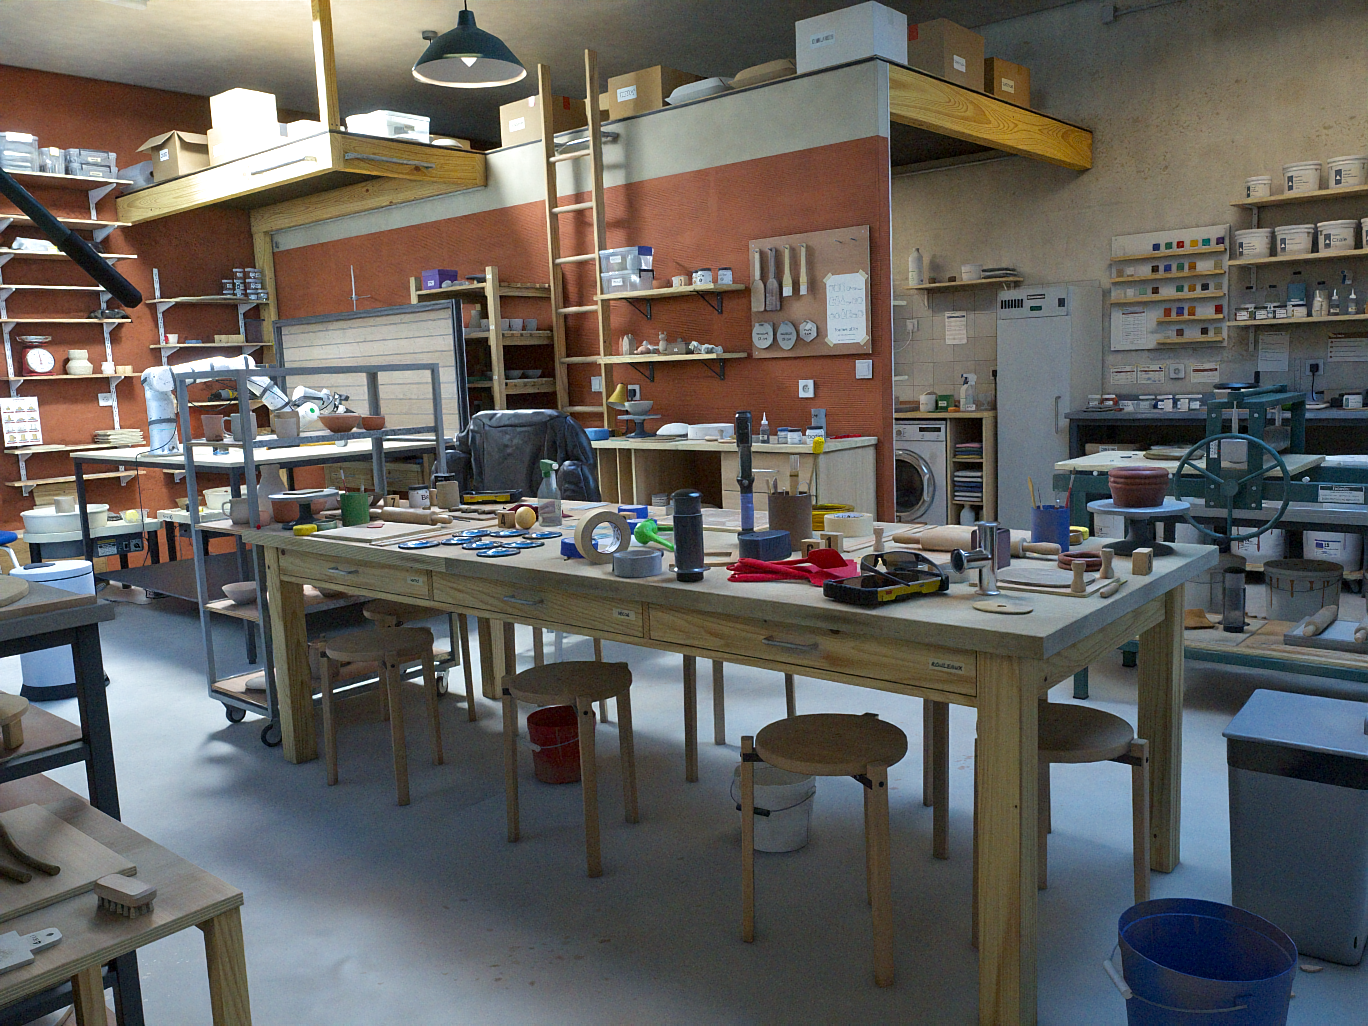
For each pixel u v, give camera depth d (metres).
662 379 5.674
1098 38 6.371
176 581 5.834
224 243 7.864
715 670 3.598
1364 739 2.190
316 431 4.300
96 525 6.395
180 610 6.206
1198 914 1.990
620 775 3.410
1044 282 6.764
